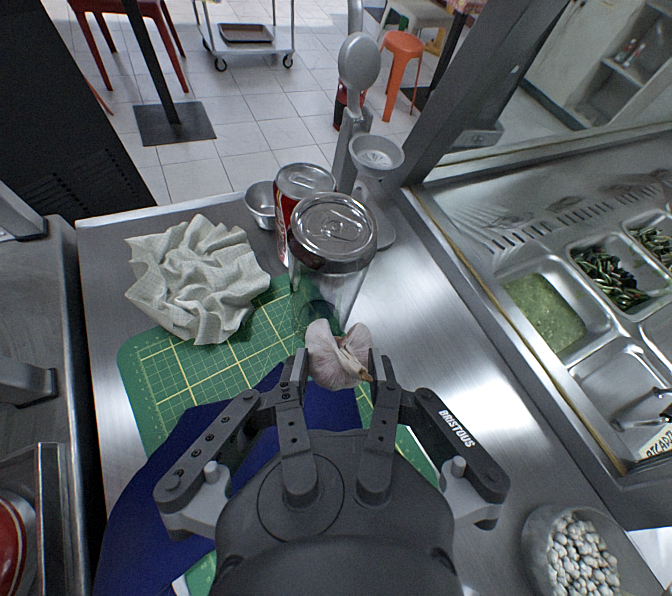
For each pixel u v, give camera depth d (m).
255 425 0.147
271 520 0.094
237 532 0.091
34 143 0.519
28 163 0.526
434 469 0.288
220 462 0.120
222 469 0.117
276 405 0.141
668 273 0.500
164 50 2.180
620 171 0.650
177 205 0.387
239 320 0.290
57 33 0.471
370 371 0.186
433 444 0.144
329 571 0.062
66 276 0.320
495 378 0.348
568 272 0.460
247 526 0.092
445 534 0.093
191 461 0.112
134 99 1.852
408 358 0.340
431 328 0.365
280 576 0.063
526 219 0.506
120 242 0.346
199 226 0.355
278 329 0.325
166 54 2.159
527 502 0.288
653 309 0.449
